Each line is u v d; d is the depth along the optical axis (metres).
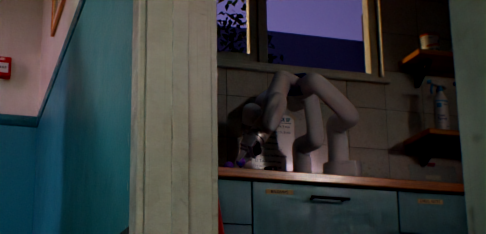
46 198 3.038
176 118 1.495
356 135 3.964
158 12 1.551
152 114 1.499
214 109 1.537
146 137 1.486
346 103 3.274
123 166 1.671
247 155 3.254
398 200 3.280
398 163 3.982
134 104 1.532
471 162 0.515
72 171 2.404
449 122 4.106
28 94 3.624
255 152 3.226
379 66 4.128
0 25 3.669
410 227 3.263
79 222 2.201
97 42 2.115
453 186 3.314
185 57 1.528
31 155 3.563
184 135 1.491
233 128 3.819
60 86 2.850
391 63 4.107
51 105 3.093
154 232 1.448
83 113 2.269
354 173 3.282
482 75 0.510
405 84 4.097
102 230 1.855
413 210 3.284
